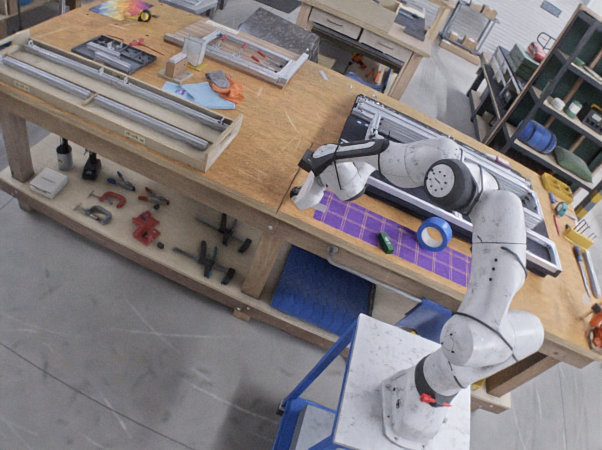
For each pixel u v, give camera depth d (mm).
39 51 1425
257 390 1768
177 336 1816
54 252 1865
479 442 1909
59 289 1749
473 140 2212
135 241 1808
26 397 1377
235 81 1774
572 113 3106
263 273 1688
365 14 3046
